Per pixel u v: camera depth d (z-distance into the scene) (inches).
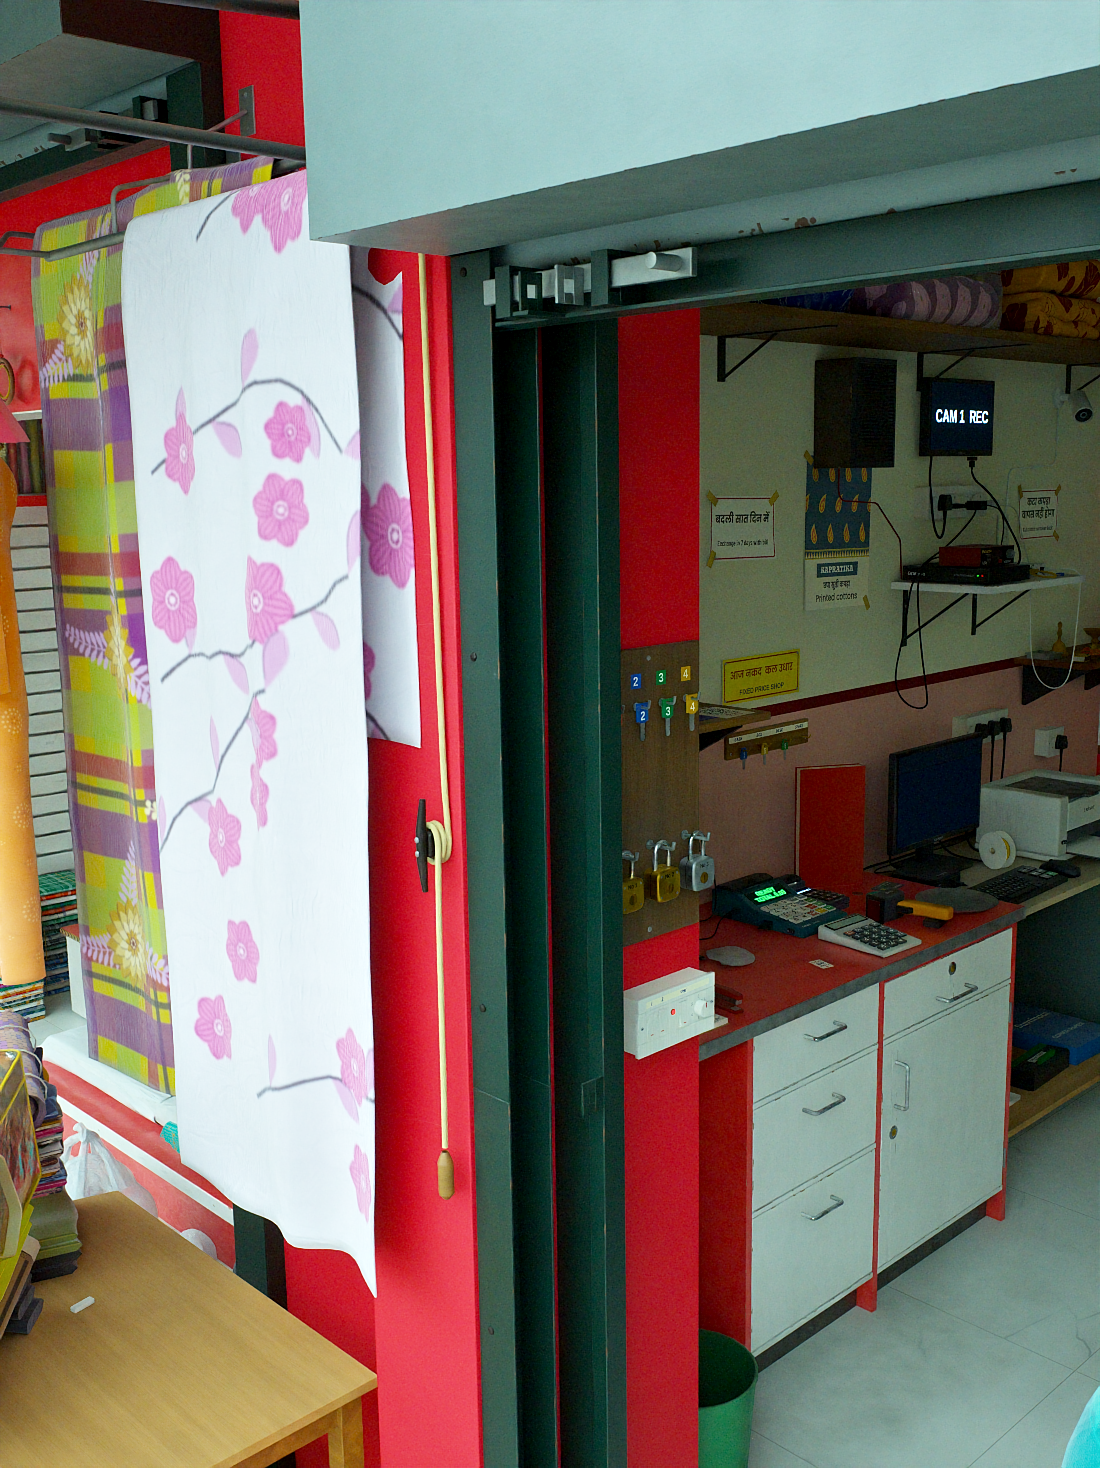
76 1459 81.70
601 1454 78.43
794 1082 112.71
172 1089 101.13
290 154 60.68
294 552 73.62
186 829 85.20
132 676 95.23
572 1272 79.14
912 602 155.71
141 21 84.85
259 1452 84.71
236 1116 86.42
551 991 77.31
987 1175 136.55
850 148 45.77
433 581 69.77
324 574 72.41
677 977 83.38
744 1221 110.53
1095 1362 117.40
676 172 48.99
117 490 92.86
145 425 82.18
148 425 81.93
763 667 138.70
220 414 76.57
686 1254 88.17
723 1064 109.94
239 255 72.98
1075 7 36.98
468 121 53.67
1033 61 37.96
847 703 149.45
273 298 71.48
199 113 88.38
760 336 129.88
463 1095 74.27
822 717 146.69
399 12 55.62
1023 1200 143.53
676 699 80.88
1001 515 166.44
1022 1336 121.09
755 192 52.74
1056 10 37.34
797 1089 113.11
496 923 70.96
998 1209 139.60
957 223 49.79
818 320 117.20
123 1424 84.67
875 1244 123.91
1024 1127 146.74
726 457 131.75
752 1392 97.28
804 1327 120.60
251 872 80.56
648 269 57.44
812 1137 115.33
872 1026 119.58
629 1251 84.36
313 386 70.62
